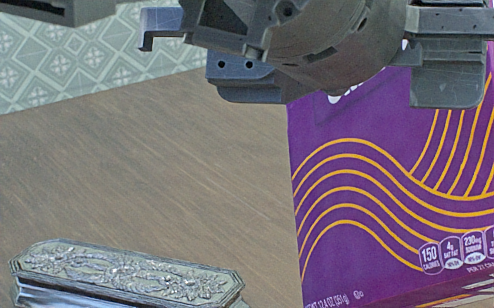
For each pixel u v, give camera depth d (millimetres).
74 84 1296
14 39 1246
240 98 497
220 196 1033
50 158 1141
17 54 1253
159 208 1019
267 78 483
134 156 1131
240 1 371
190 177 1076
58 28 1266
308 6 359
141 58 1325
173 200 1032
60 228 997
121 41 1307
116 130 1197
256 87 495
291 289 874
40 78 1274
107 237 975
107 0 294
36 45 1260
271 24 359
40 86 1277
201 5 368
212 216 997
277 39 374
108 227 992
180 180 1071
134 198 1042
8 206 1045
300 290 871
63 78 1287
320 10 368
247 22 369
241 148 1130
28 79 1268
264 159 1102
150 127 1198
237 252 934
